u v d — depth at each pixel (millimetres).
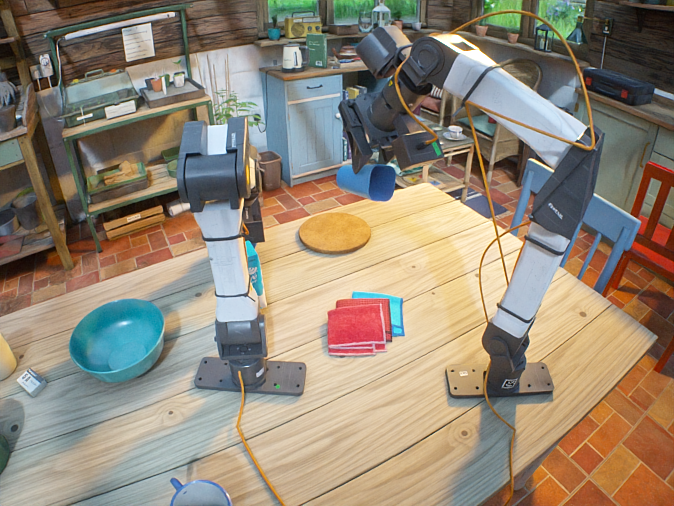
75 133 1990
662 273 1496
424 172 2500
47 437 609
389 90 586
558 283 952
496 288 944
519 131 487
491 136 2854
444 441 637
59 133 2356
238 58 2751
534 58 2880
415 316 877
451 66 497
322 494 571
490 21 4870
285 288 955
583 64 2450
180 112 2748
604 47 2326
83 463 579
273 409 695
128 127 2601
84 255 2386
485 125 2933
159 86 2352
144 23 2298
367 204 1265
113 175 2417
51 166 2379
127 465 588
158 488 561
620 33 2196
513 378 676
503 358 641
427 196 1305
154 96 2269
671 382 1521
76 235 2578
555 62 2731
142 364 691
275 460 615
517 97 468
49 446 595
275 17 2588
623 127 2035
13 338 799
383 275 989
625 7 2097
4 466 548
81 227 2661
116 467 582
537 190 1132
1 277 2197
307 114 2809
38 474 549
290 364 763
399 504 552
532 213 503
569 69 2650
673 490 1138
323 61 2722
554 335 815
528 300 589
